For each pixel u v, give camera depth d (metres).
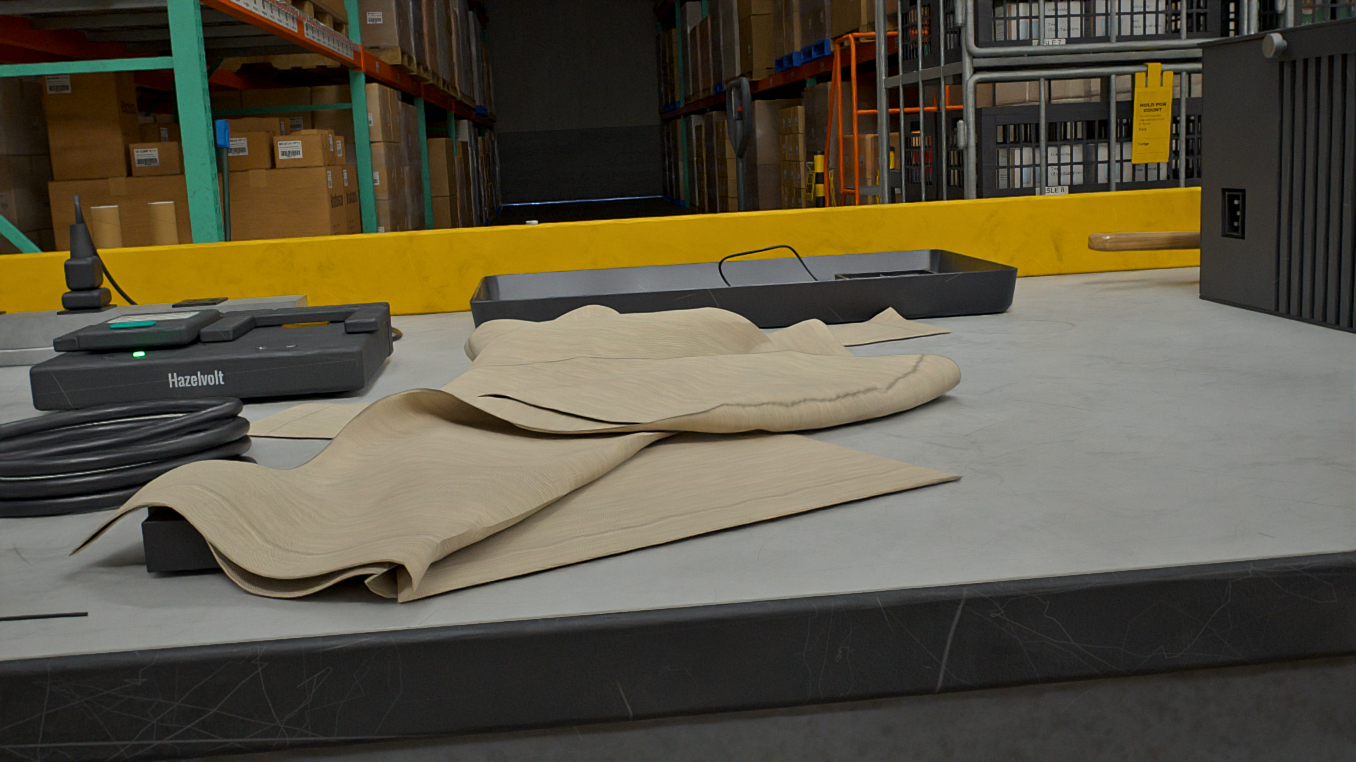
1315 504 0.419
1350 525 0.395
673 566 0.391
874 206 1.082
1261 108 0.817
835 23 10.100
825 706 0.399
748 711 0.397
